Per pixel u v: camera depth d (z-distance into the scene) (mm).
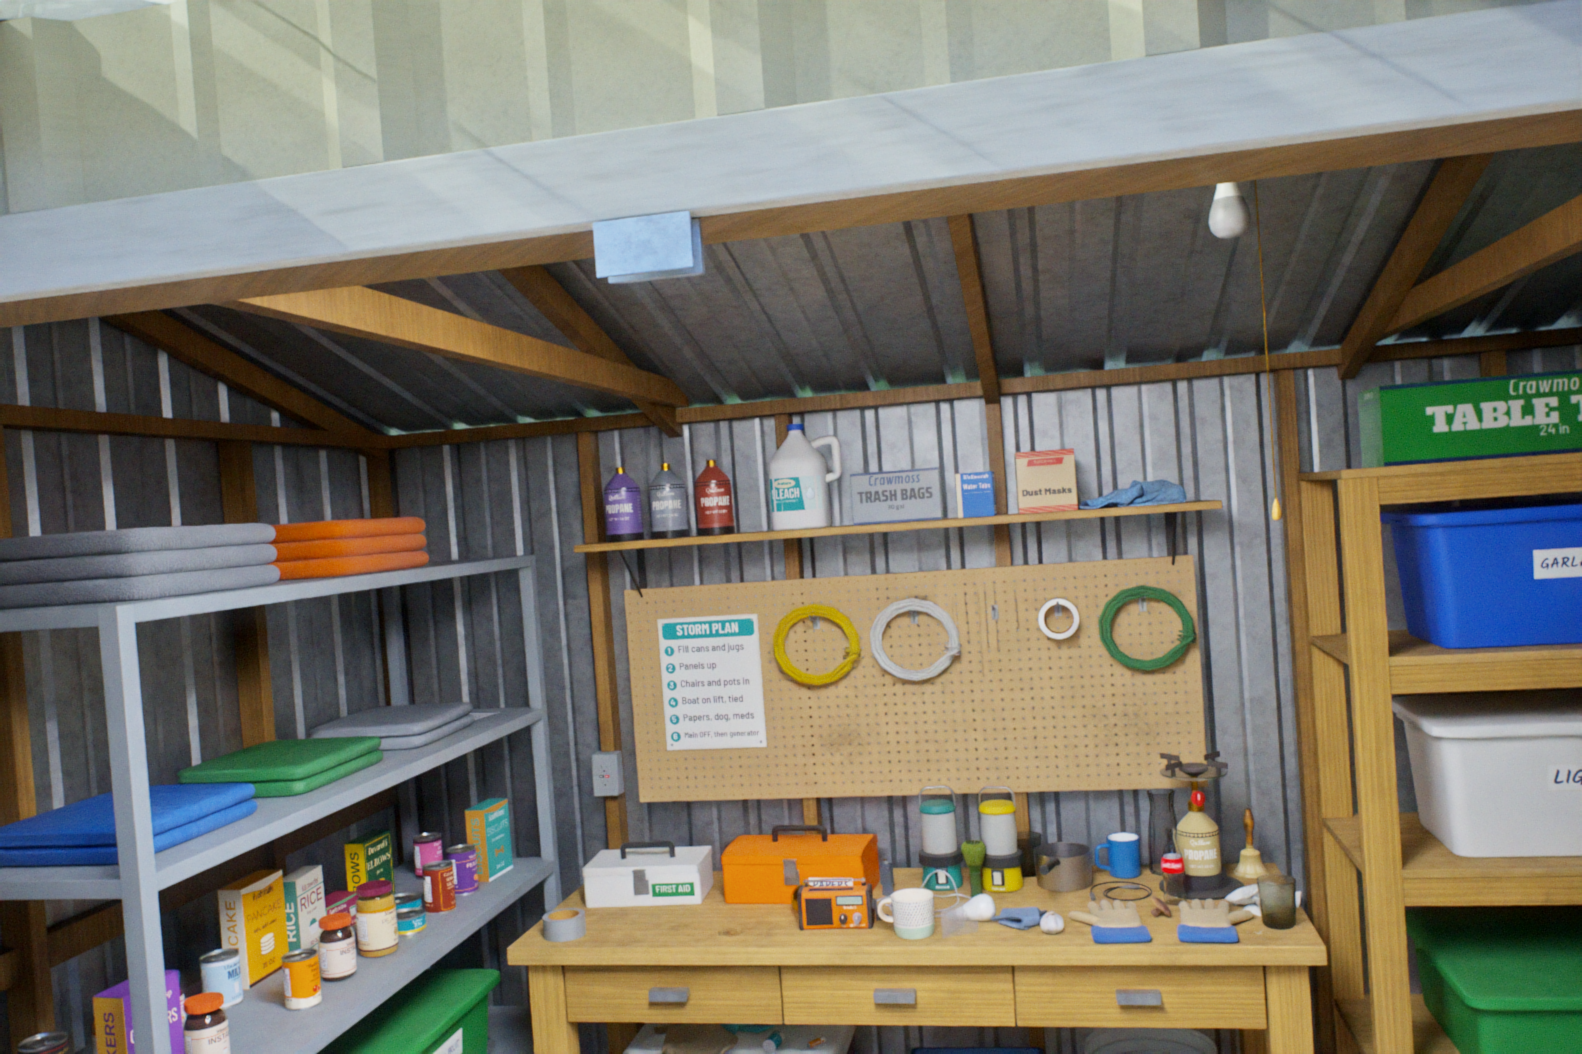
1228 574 3241
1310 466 3193
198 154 688
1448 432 2789
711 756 3441
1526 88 548
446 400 3415
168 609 2037
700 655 3433
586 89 646
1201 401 3239
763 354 3135
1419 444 2801
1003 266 2674
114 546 2070
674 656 3448
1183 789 3283
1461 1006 2710
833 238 2533
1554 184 2376
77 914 2479
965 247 2399
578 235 659
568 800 3622
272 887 2726
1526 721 2681
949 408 3379
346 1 657
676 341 3049
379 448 3596
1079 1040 3359
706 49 624
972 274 2515
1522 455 2761
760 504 3479
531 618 3462
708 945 2871
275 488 3228
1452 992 2767
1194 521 3265
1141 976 2708
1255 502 3222
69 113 703
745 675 3410
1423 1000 3078
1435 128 572
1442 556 2692
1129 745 3220
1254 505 3222
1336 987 3125
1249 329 3039
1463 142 600
